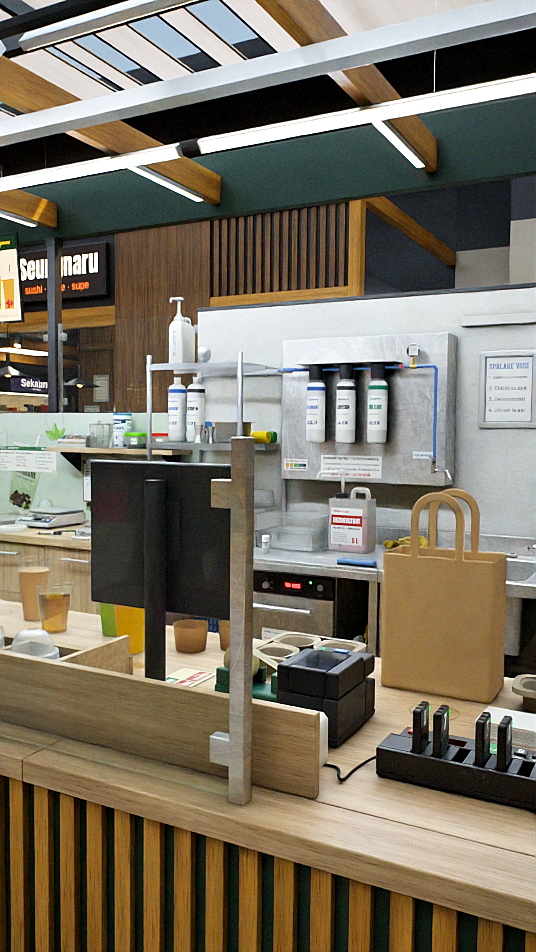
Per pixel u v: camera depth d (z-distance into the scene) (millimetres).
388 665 1618
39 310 6891
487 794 1120
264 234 5836
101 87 7071
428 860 966
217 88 2563
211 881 1108
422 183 3569
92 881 1214
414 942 982
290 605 3272
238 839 1066
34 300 6845
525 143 3352
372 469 3538
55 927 1276
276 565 3202
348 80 2628
